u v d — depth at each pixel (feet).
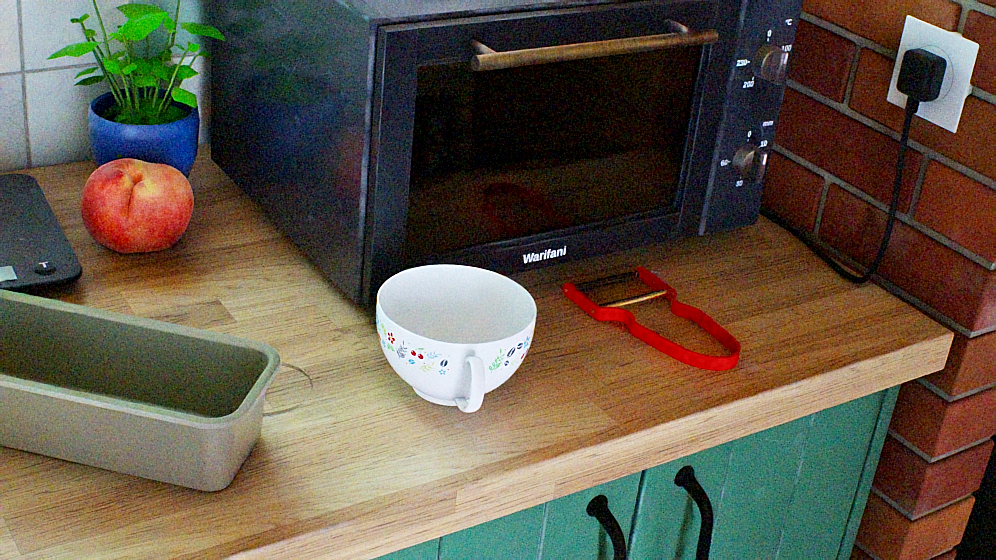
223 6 3.998
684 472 3.674
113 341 3.120
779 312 3.907
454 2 3.410
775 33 3.942
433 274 3.444
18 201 3.925
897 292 4.116
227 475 2.902
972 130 3.747
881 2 3.938
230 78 4.053
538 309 3.782
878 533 4.346
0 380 2.825
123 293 3.631
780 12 3.914
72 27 4.152
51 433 2.910
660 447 3.360
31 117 4.210
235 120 4.080
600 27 3.556
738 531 3.988
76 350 3.150
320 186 3.640
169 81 3.966
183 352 3.093
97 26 4.196
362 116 3.351
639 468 3.352
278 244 3.974
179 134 3.967
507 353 3.169
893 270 4.092
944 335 3.884
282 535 2.813
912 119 3.922
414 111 3.366
